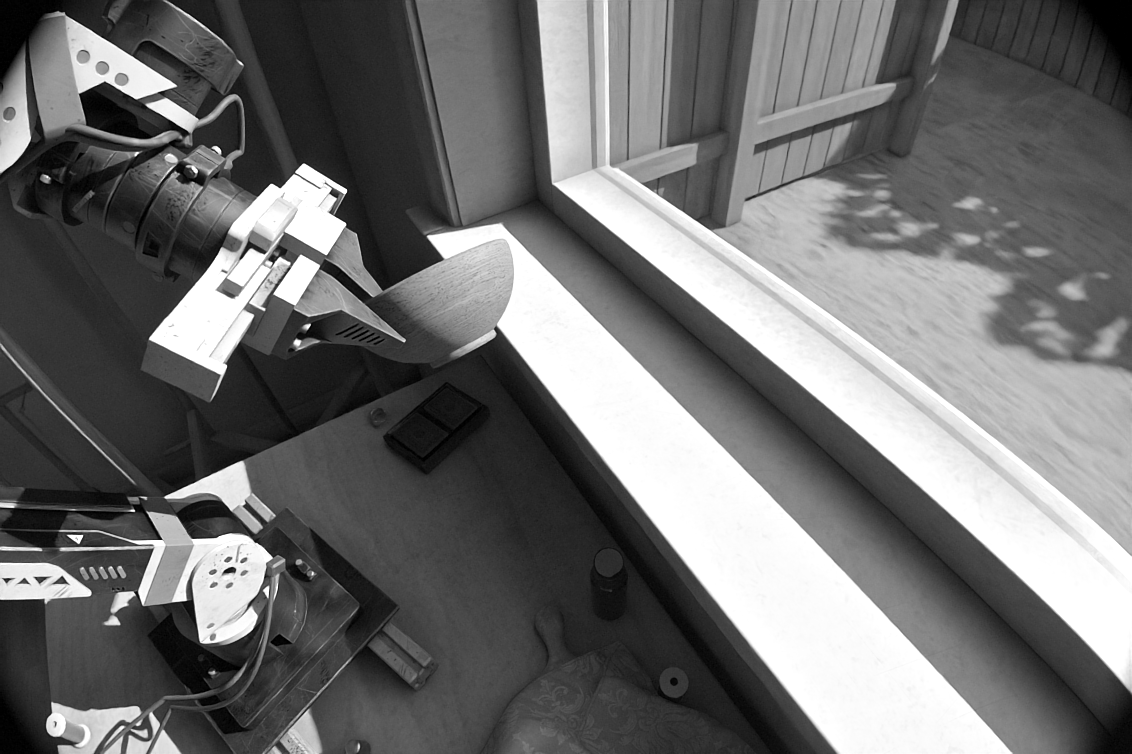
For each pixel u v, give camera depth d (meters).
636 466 0.420
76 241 1.067
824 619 0.337
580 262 0.596
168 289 1.244
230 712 0.443
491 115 0.586
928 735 0.286
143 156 0.244
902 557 0.359
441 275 0.312
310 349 1.562
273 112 0.647
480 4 0.506
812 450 0.421
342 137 1.218
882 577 0.351
